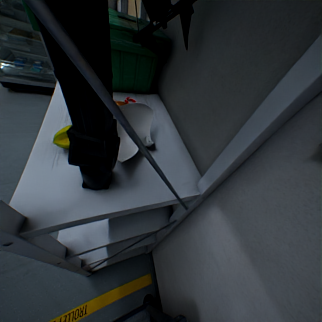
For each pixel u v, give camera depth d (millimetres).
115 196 314
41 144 360
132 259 1044
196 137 430
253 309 293
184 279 564
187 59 450
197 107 416
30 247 285
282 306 244
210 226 393
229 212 326
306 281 212
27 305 838
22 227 247
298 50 201
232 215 319
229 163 273
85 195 301
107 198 307
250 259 286
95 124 212
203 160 404
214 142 358
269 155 238
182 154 453
